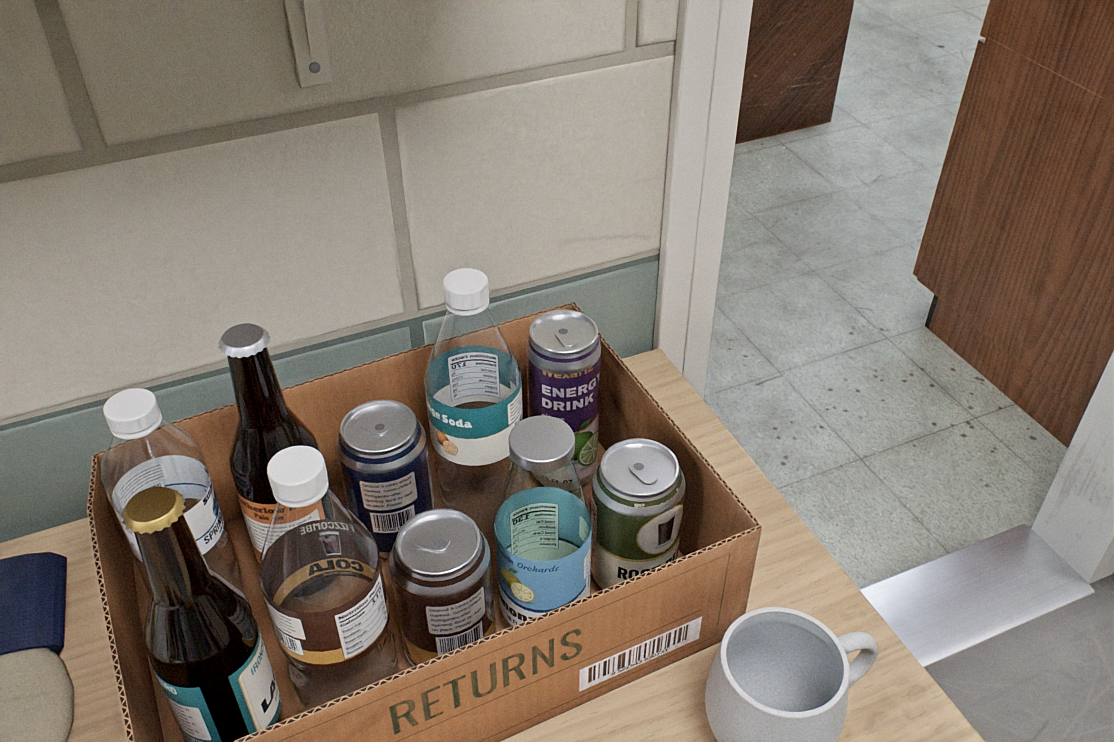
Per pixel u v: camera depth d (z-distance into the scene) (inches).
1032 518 80.05
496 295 35.69
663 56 32.62
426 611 25.90
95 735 27.46
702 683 28.69
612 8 30.73
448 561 25.71
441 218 32.68
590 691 27.83
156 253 29.37
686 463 29.65
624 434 33.26
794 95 124.25
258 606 30.37
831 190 117.02
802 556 32.11
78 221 27.87
